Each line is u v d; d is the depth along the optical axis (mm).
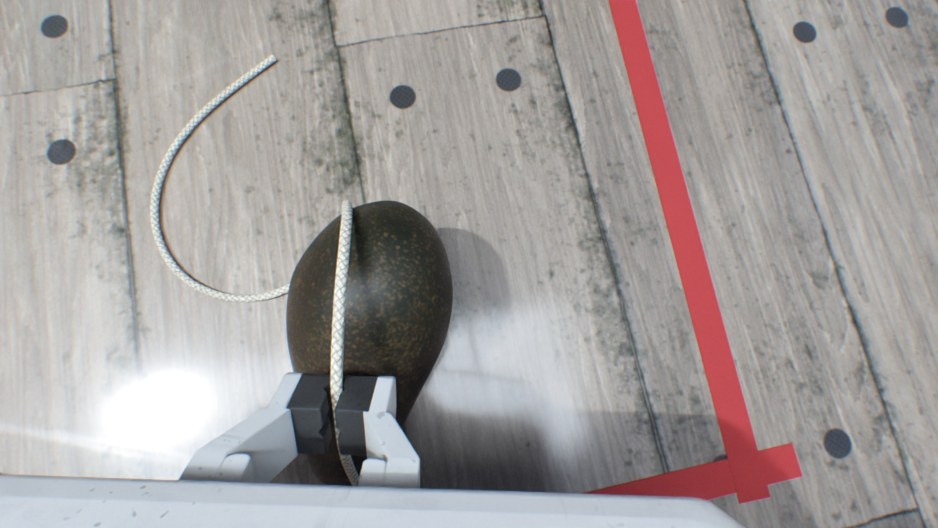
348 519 98
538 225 241
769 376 232
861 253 245
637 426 225
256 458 129
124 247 230
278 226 235
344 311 145
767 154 253
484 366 227
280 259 232
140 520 96
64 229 230
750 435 226
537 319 232
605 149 250
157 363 220
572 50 260
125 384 218
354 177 241
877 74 265
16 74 243
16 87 242
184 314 225
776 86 261
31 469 210
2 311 222
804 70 264
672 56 262
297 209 237
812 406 230
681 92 258
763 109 258
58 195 233
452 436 220
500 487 217
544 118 252
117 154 238
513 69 256
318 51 253
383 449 124
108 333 222
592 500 106
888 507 223
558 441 222
